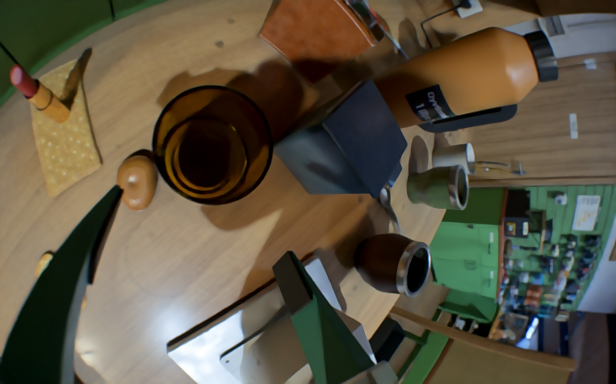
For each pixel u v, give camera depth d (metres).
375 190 0.170
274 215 0.232
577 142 0.751
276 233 0.233
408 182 0.369
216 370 0.178
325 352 0.075
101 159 0.139
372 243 0.269
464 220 1.547
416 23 0.464
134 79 0.151
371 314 0.324
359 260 0.275
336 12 0.154
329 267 0.273
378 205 0.326
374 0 0.356
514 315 2.918
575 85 0.580
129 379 0.133
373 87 0.173
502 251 1.358
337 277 0.281
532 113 0.987
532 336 4.170
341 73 0.288
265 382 0.149
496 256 1.408
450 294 2.699
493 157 1.454
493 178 1.553
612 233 0.589
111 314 0.137
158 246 0.168
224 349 0.185
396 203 0.354
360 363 0.066
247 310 0.201
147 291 0.159
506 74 0.125
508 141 1.270
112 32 0.129
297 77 0.248
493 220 1.335
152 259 0.165
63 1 0.054
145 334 0.153
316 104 0.263
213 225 0.197
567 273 1.079
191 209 0.186
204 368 0.171
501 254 1.352
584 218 0.861
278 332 0.200
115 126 0.145
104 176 0.142
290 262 0.108
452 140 0.522
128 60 0.145
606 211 0.629
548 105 0.846
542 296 1.457
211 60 0.191
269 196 0.229
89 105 0.128
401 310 1.236
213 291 0.194
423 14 0.512
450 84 0.174
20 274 0.081
